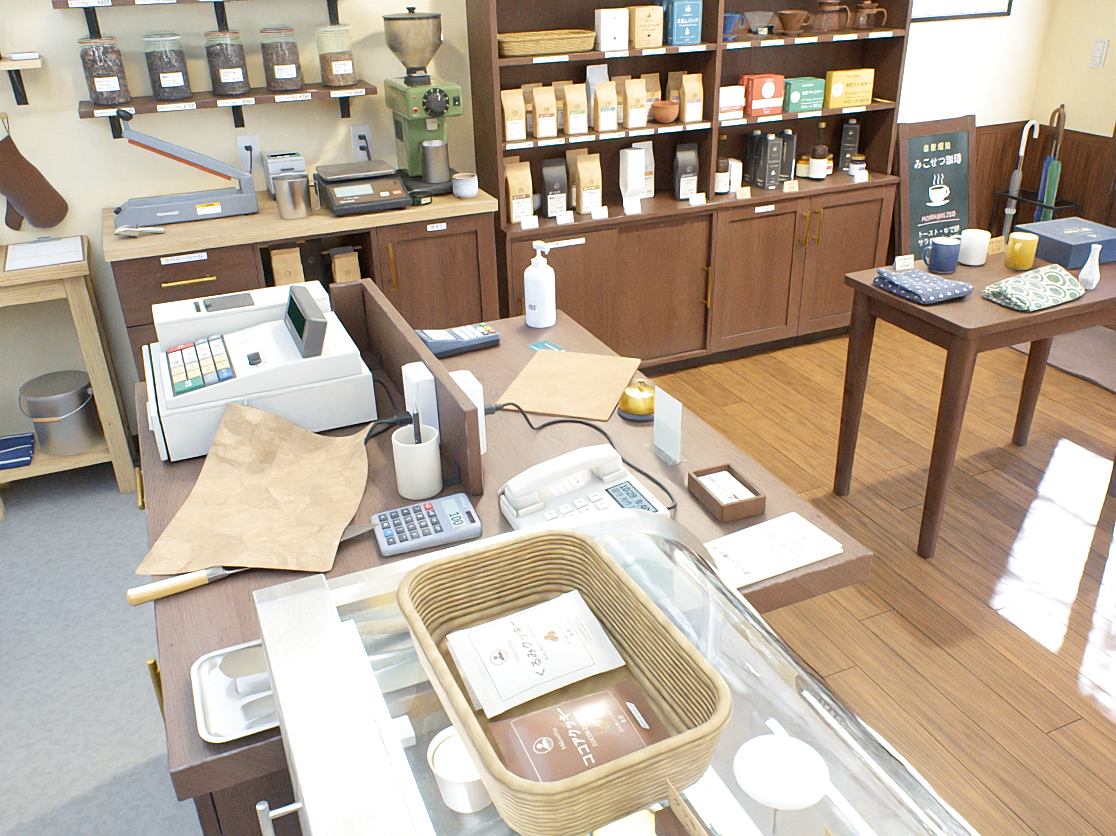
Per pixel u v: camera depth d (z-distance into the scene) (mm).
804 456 3378
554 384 1815
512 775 653
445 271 3179
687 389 3895
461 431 1437
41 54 2900
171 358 1666
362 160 3417
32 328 3205
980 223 4768
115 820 2037
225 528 1400
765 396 3820
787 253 3996
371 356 1970
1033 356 3263
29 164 2970
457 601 897
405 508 1408
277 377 1595
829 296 4186
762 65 3900
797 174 4083
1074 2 4287
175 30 3017
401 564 987
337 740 758
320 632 878
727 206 3756
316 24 3174
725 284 3922
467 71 3438
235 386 1572
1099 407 3667
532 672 804
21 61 2747
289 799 1072
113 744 2232
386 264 3079
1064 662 2407
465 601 901
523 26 3443
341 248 3122
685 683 770
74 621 2643
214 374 1579
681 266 3823
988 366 4031
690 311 3931
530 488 1369
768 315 4091
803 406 3732
